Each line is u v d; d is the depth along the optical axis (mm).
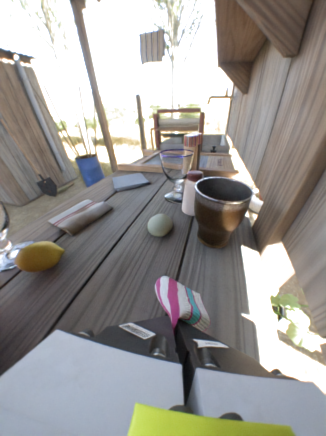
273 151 293
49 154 2276
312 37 168
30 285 212
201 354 54
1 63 1429
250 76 600
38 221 356
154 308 186
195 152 448
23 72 1620
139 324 68
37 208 1949
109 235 308
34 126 1972
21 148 1787
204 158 771
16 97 1671
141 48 1332
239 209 195
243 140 625
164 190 482
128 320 175
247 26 319
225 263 243
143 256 259
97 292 205
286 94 249
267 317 172
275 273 278
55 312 181
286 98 248
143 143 2121
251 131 500
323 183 146
